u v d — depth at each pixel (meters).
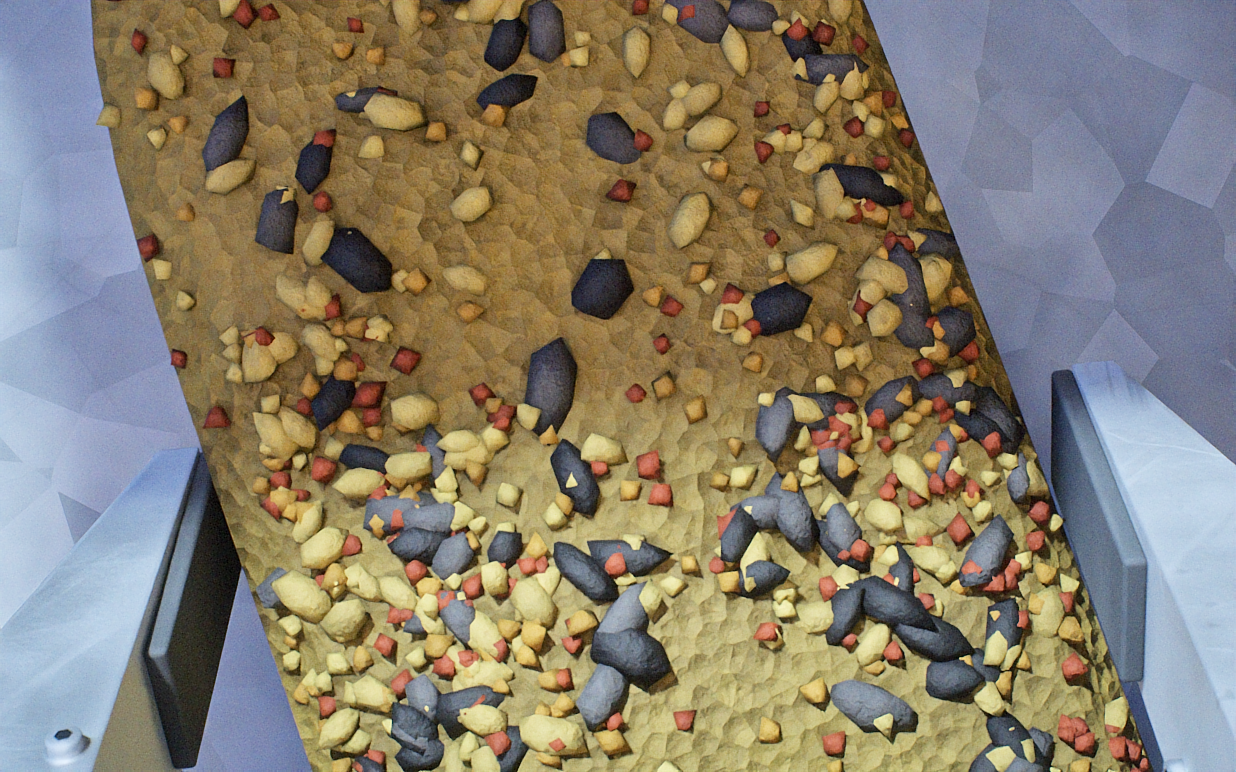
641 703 0.190
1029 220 0.339
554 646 0.190
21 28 0.329
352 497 0.193
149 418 0.324
